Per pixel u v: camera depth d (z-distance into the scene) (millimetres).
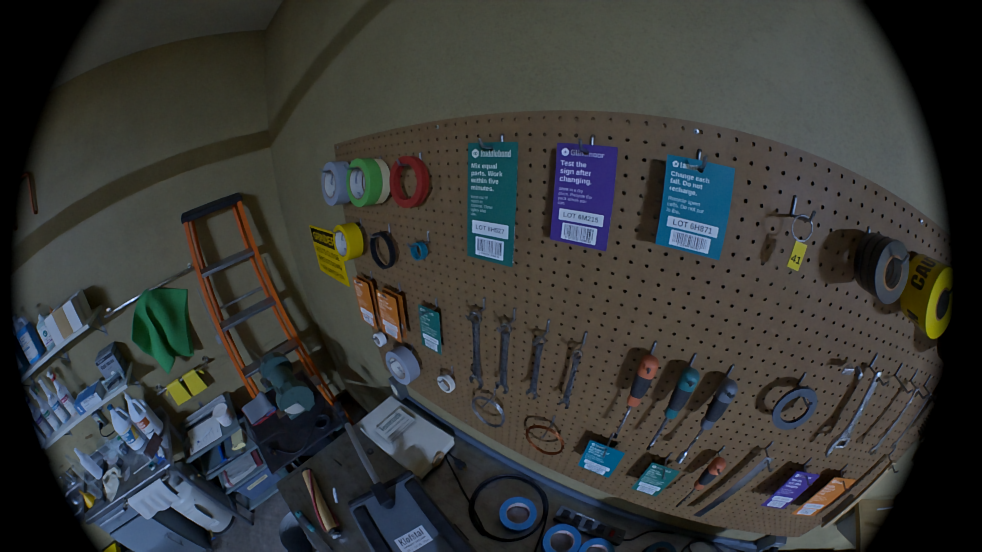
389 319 785
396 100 558
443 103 492
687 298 345
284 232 1479
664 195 287
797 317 229
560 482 784
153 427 649
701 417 381
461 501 778
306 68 740
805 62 112
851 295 152
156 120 596
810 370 219
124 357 622
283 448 889
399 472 877
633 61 277
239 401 1331
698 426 390
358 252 763
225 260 1084
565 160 351
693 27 199
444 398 928
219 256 1144
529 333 566
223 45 729
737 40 169
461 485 830
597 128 336
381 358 1208
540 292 510
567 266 456
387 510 635
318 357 1872
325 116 763
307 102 809
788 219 209
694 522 483
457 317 688
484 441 954
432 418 1117
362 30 521
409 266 727
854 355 150
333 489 761
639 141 309
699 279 325
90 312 400
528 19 326
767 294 258
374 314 893
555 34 318
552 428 647
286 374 1054
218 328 1044
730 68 197
